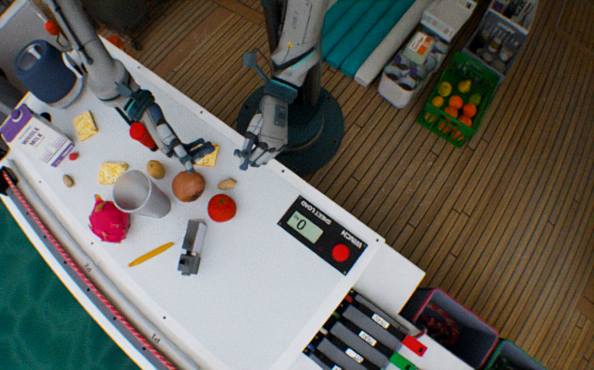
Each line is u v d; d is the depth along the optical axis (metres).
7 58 1.513
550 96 1.718
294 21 0.503
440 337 0.919
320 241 0.748
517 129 1.673
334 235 0.750
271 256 0.749
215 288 0.737
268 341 0.698
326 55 1.803
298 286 0.727
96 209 0.710
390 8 1.855
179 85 1.882
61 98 0.842
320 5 0.451
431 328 0.929
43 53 0.736
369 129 1.727
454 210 1.580
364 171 1.666
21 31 1.493
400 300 0.744
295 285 0.728
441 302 0.850
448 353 0.699
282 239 0.758
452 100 1.669
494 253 1.504
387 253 0.777
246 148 0.616
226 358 0.692
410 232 1.567
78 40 0.544
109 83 0.569
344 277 0.727
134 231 0.786
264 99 0.627
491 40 1.818
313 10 0.460
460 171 1.632
